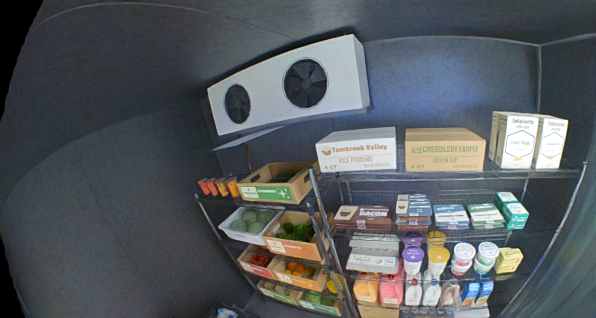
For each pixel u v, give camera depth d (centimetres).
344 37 64.1
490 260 76.6
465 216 74.5
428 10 46.8
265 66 75.6
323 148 68.5
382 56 86.1
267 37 54.0
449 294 98.5
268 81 78.9
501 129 53.9
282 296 146.7
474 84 81.2
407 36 77.4
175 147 104.1
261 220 129.2
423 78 86.8
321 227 108.3
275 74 76.7
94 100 21.3
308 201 79.3
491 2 33.9
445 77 83.8
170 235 96.4
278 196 85.0
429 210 75.2
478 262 82.4
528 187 93.0
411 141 58.9
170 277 88.5
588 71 33.8
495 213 71.7
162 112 89.2
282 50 74.0
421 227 77.9
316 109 81.1
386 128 79.0
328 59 69.6
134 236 67.2
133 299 53.1
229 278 147.6
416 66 84.8
